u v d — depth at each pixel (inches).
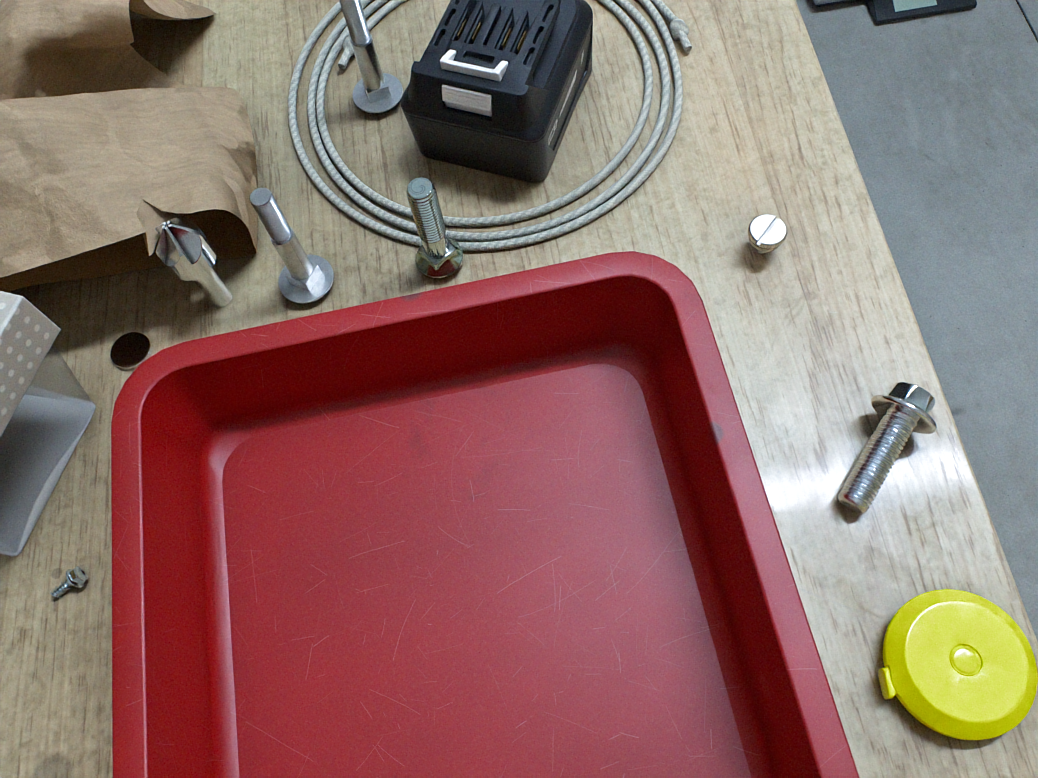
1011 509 48.35
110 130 14.70
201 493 13.86
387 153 16.77
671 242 15.50
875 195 57.17
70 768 12.69
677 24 17.14
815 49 62.45
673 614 12.77
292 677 12.81
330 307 15.48
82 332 15.66
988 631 12.01
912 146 58.50
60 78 16.04
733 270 15.18
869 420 13.90
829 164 15.91
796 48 17.06
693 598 12.84
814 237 15.32
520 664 12.65
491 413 14.26
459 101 14.81
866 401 14.03
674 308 12.78
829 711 10.42
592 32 16.26
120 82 17.20
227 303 15.62
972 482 13.38
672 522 13.32
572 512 13.50
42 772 12.69
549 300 13.25
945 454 13.59
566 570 13.14
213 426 14.24
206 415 13.99
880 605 12.76
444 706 12.49
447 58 14.57
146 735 10.92
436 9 18.19
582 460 13.82
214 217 16.40
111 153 14.36
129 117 15.17
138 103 15.41
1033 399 50.80
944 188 56.99
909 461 13.58
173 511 12.93
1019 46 61.19
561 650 12.68
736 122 16.45
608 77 17.12
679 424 13.39
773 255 15.24
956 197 56.65
